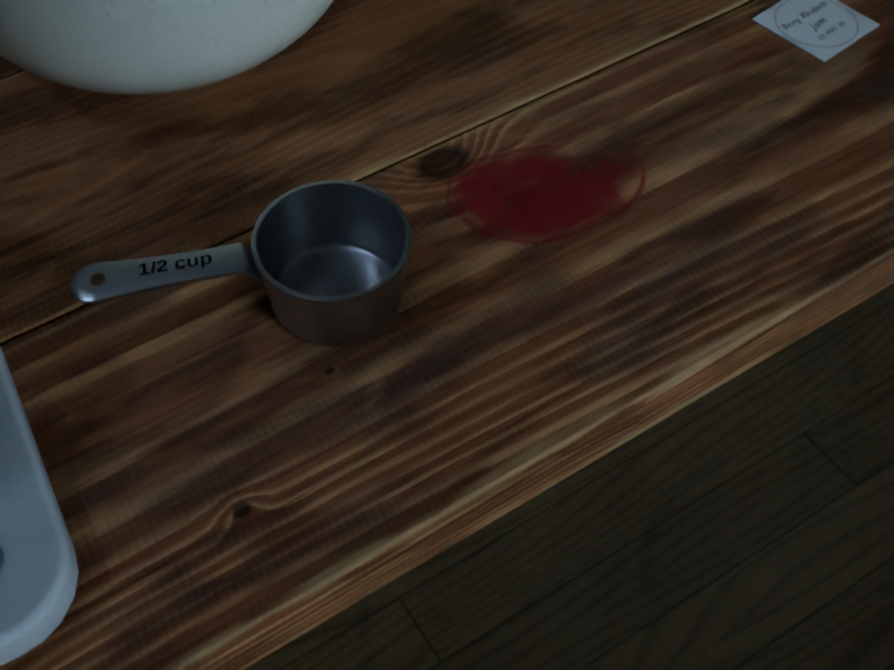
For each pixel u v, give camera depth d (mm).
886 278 543
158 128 597
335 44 638
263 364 494
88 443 471
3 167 582
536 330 501
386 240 518
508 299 513
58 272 533
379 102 604
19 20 514
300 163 576
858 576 1211
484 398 478
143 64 532
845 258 522
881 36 626
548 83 610
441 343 498
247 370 492
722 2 651
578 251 530
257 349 499
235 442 468
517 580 1222
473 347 496
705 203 548
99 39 515
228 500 451
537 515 1272
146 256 538
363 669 1164
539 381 483
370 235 525
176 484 456
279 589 425
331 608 445
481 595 1212
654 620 1187
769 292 510
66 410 482
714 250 528
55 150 589
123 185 570
